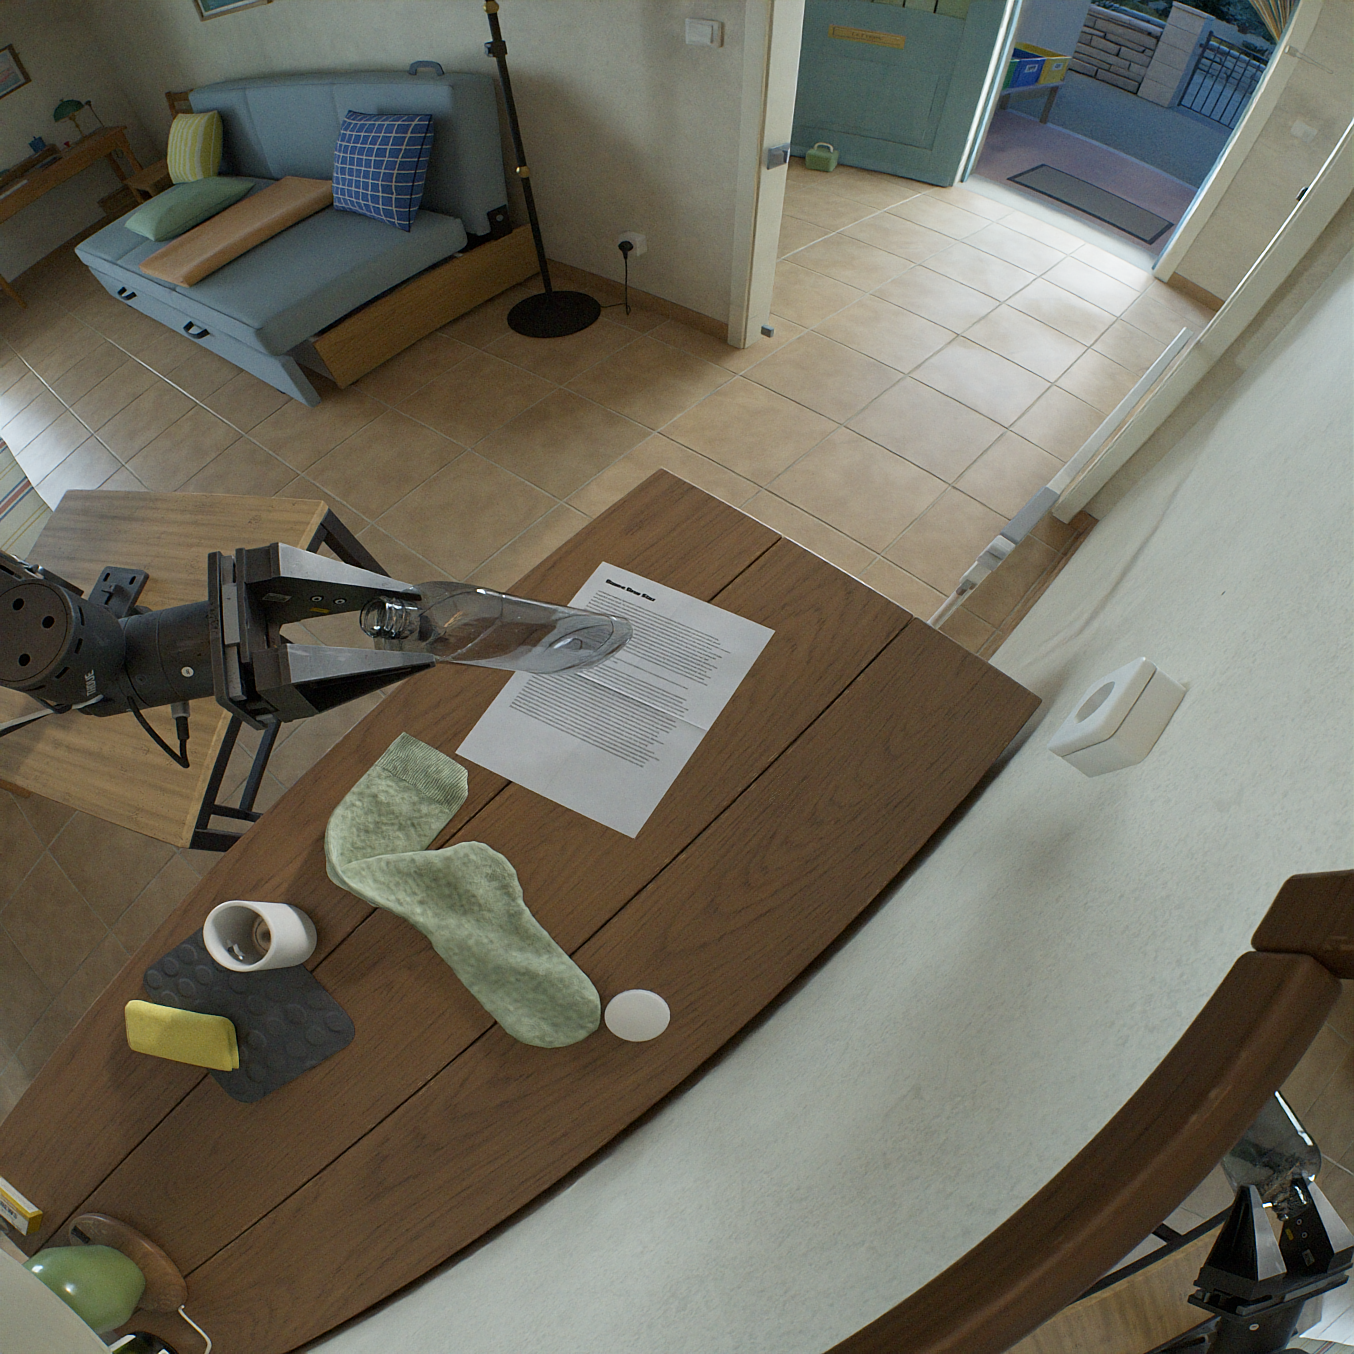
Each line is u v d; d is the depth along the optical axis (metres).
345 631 1.615
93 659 0.275
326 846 0.581
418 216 1.567
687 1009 0.572
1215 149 2.867
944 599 1.619
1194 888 0.219
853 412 1.796
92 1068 0.537
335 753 0.645
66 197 2.125
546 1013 0.566
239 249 1.514
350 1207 0.503
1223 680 0.329
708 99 1.045
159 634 0.324
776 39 0.813
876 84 1.790
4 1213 0.426
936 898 0.495
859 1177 0.230
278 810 0.628
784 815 0.623
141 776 0.615
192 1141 0.518
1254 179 1.354
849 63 1.709
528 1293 0.320
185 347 1.999
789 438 1.766
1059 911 0.307
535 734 0.648
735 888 0.605
